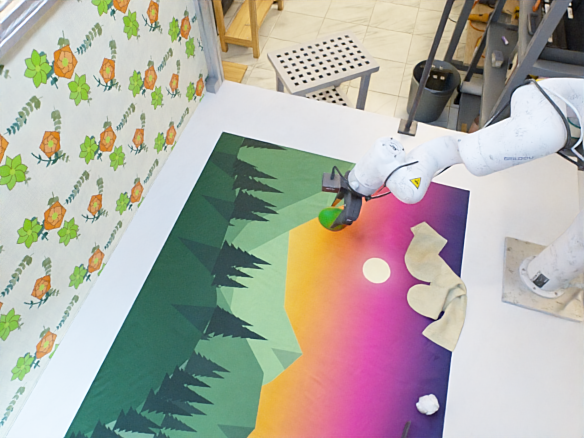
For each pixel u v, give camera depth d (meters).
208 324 1.091
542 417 0.986
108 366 1.037
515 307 1.121
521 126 0.714
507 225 1.249
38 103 0.807
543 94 0.715
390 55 2.744
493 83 1.867
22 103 0.772
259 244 1.210
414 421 0.979
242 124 1.444
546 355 1.058
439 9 2.998
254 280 1.154
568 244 0.976
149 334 1.077
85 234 1.052
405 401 1.001
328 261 1.184
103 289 1.139
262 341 1.070
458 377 1.030
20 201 0.826
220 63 1.481
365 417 0.983
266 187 1.311
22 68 0.753
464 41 2.820
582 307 1.108
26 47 0.750
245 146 1.394
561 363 1.048
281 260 1.185
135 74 1.083
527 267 1.150
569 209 1.279
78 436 0.959
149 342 1.067
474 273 1.170
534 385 1.022
